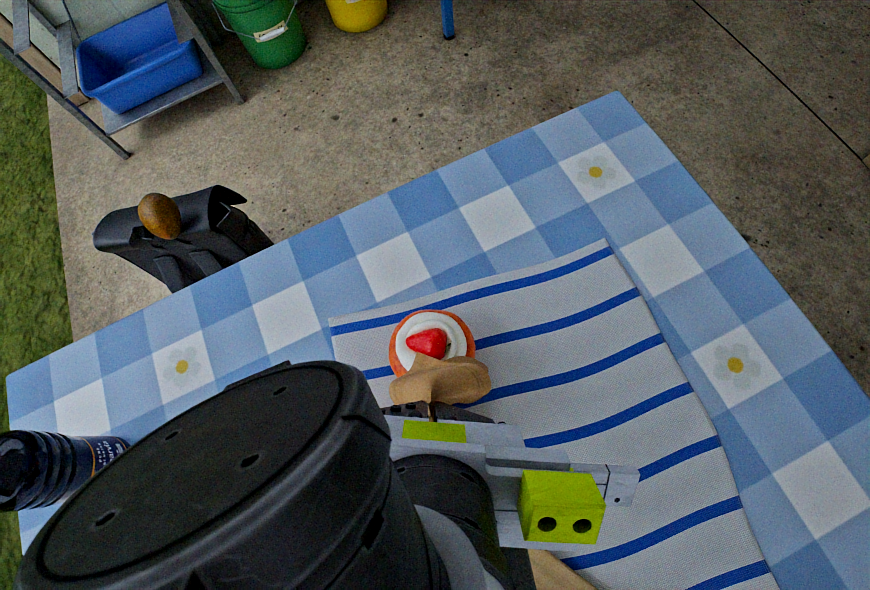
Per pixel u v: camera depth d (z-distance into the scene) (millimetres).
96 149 1606
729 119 1342
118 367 460
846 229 1178
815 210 1208
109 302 1364
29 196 1567
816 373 380
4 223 1576
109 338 473
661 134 1349
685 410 382
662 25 1505
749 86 1377
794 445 363
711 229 439
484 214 473
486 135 1418
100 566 52
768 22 1462
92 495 74
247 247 1016
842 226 1182
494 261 453
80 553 57
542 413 396
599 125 497
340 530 59
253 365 443
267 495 54
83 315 1359
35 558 60
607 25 1531
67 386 459
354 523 61
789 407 374
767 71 1391
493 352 420
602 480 208
